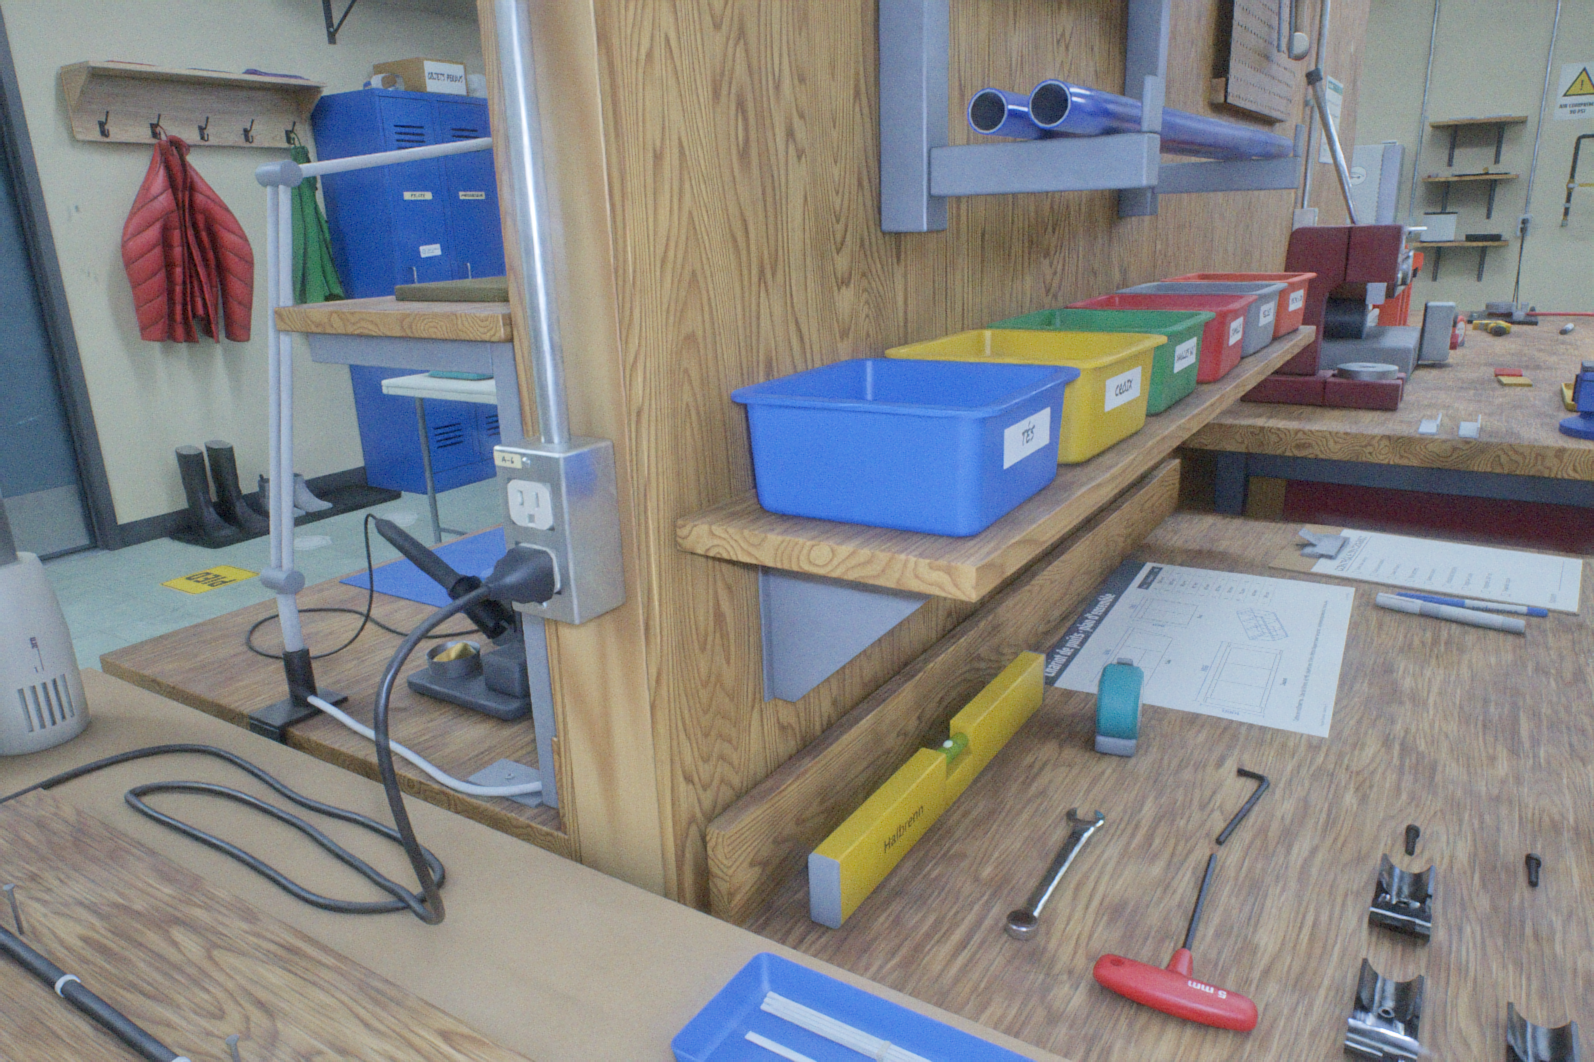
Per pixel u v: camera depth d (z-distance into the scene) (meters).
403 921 0.659
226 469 4.468
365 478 5.245
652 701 0.665
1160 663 1.108
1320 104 1.749
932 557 0.554
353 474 5.186
